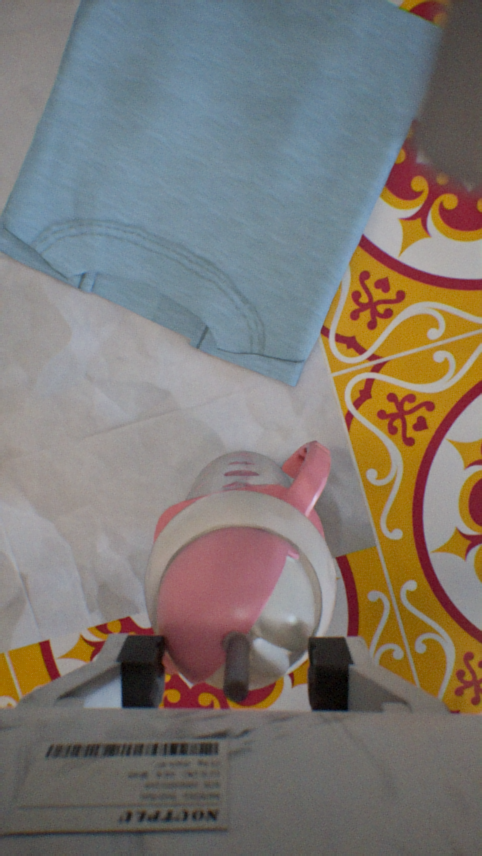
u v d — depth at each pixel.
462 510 0.312
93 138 0.287
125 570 0.317
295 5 0.280
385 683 0.130
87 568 0.317
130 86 0.282
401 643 0.319
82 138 0.286
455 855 0.076
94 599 0.318
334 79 0.281
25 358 0.306
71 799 0.084
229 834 0.079
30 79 0.293
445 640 0.319
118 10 0.279
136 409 0.308
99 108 0.285
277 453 0.310
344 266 0.285
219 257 0.293
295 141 0.282
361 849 0.077
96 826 0.080
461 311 0.302
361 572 0.316
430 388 0.306
